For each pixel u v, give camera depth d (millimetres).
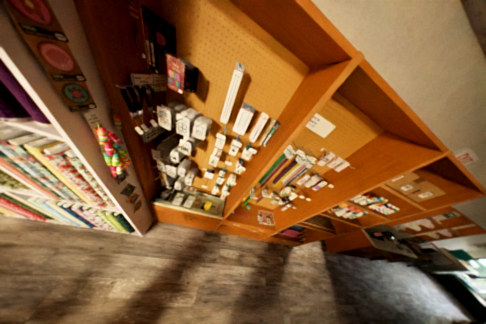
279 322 1334
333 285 1974
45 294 854
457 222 1747
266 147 811
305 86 592
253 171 890
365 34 674
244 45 571
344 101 725
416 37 674
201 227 1565
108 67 401
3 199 781
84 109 398
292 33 425
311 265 2049
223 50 587
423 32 660
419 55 724
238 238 1792
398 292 2584
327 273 2085
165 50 537
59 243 1032
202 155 1084
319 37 359
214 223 1437
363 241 2063
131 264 1135
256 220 1524
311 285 1802
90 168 501
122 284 1034
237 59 608
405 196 893
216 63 627
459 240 3142
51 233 1049
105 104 458
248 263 1613
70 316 841
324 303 1705
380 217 1129
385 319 1976
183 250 1390
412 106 925
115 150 535
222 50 587
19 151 445
